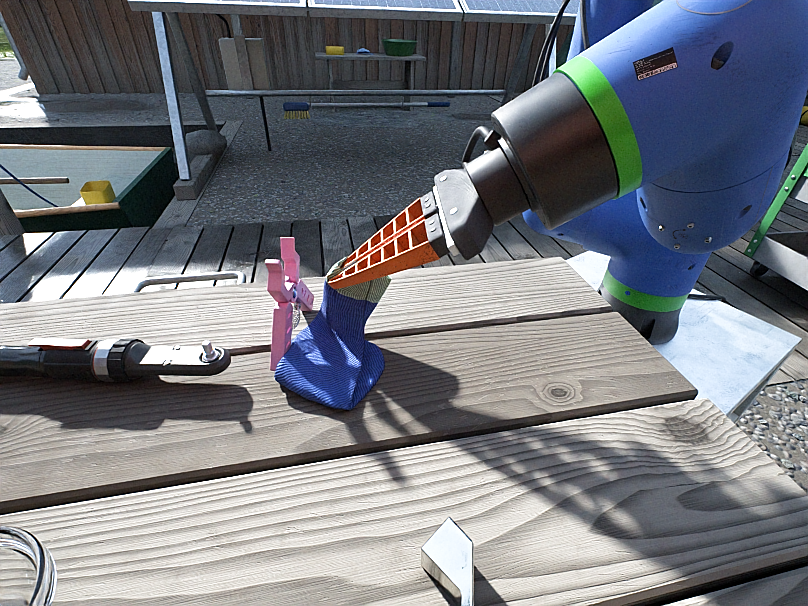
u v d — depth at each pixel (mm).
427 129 3380
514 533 256
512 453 303
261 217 1872
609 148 256
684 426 328
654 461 301
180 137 1964
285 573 234
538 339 411
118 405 329
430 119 3702
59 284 1379
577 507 271
